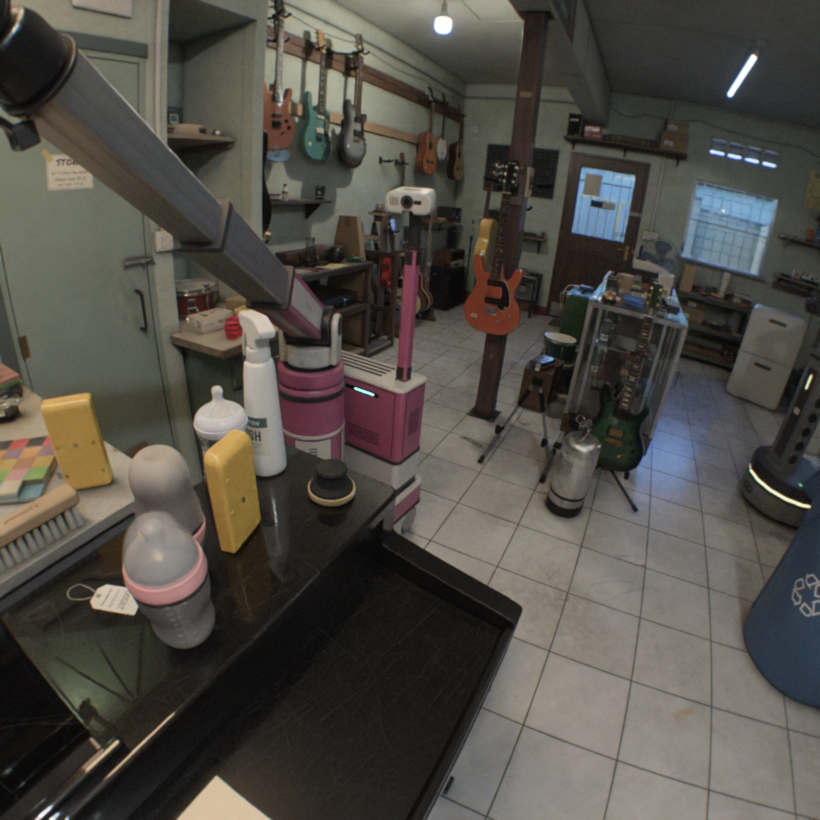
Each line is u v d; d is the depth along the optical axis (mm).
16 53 229
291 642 511
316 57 2723
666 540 1951
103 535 530
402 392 1532
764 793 902
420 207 1248
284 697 473
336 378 1412
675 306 2376
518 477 2358
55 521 474
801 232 3796
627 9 2212
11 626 361
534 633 1484
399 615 610
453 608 639
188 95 1680
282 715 453
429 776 425
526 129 2118
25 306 1070
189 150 1781
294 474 668
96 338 1322
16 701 245
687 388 3810
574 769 1042
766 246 4073
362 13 2867
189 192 540
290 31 2451
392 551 664
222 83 1578
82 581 435
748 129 3658
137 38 1048
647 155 4300
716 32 2163
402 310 1479
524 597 1634
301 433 1446
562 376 3346
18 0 715
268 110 2249
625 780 1000
